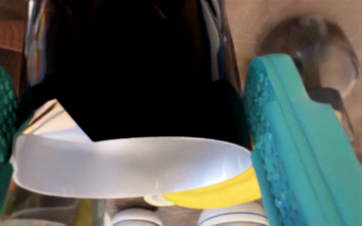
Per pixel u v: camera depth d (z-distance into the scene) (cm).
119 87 10.2
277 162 9.8
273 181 10.1
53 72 11.0
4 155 10.8
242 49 33.4
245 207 50.7
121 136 9.7
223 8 14.2
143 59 10.7
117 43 10.8
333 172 8.0
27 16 13.4
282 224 9.6
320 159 8.3
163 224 64.4
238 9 30.1
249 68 11.9
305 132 8.9
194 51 11.5
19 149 11.0
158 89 10.3
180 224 64.5
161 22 11.4
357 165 8.3
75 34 11.2
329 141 8.7
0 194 10.1
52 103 10.6
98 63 10.6
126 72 10.4
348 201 7.5
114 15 11.2
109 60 10.6
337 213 7.4
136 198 56.4
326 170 8.1
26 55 12.7
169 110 10.2
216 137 10.6
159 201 53.4
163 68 10.7
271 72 10.5
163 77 10.6
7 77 11.5
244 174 34.2
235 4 29.7
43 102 10.9
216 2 13.6
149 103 10.1
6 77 11.2
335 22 31.3
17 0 29.1
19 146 10.9
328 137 8.7
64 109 10.3
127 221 55.4
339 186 7.8
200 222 52.7
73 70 10.7
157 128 9.8
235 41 32.7
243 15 30.6
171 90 10.5
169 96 10.4
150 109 10.0
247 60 34.5
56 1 12.2
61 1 12.1
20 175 13.3
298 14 30.6
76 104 10.2
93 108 10.1
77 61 10.8
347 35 32.4
